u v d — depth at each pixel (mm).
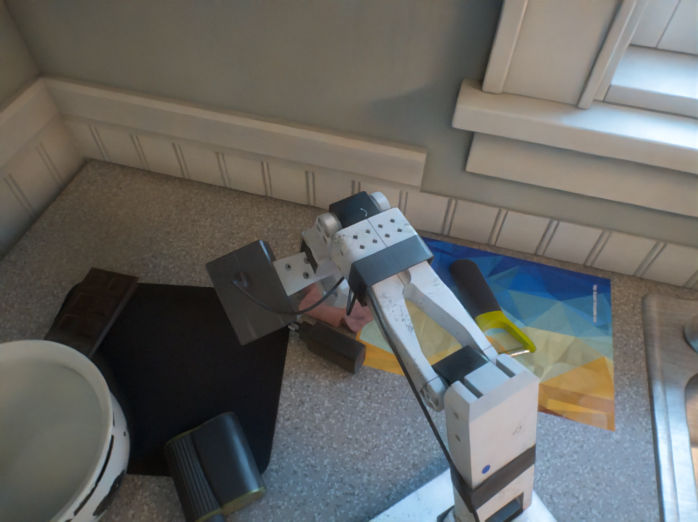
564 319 641
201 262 674
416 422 555
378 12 505
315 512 497
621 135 486
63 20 607
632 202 581
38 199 722
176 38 587
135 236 697
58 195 757
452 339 618
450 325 346
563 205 630
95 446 510
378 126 609
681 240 625
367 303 357
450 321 343
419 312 640
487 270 684
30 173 698
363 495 508
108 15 586
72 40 626
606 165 553
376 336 617
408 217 707
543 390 582
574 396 579
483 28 491
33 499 482
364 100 587
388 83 562
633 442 550
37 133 686
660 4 508
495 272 682
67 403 511
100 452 399
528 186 621
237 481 475
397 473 522
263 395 563
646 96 502
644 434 556
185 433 499
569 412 568
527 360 605
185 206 734
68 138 752
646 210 604
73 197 736
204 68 609
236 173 727
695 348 615
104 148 761
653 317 644
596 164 555
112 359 582
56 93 678
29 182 700
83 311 605
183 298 635
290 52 563
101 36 611
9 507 477
